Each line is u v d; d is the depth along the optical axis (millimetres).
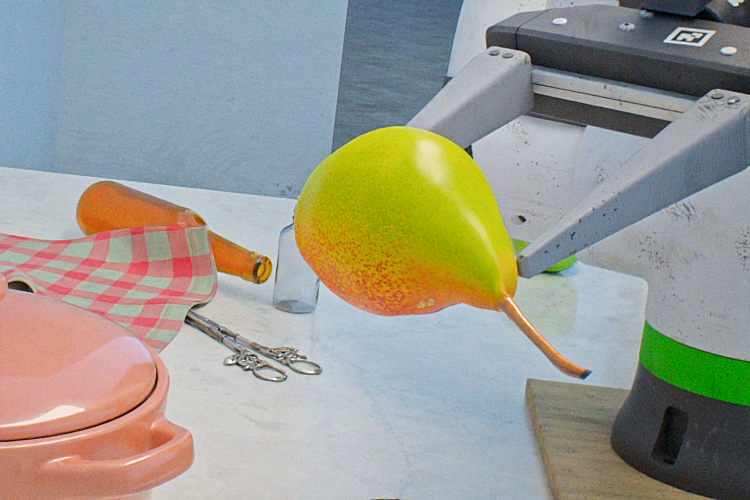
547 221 1189
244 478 1118
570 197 1162
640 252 1149
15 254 1556
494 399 1310
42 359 883
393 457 1177
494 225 543
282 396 1273
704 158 588
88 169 3594
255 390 1280
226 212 1788
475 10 1220
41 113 3365
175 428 881
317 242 558
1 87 2914
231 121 3550
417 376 1344
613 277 1682
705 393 1125
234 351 1362
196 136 3562
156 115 3560
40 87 3319
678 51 633
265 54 3517
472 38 1217
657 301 1157
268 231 1729
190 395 1257
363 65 7385
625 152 1143
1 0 2829
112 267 1546
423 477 1148
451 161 553
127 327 1387
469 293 534
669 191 581
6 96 2969
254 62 3522
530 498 1130
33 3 3138
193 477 1112
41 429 834
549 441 1195
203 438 1179
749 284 1101
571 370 493
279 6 3495
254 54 3519
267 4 3496
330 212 552
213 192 1867
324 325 1448
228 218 1765
